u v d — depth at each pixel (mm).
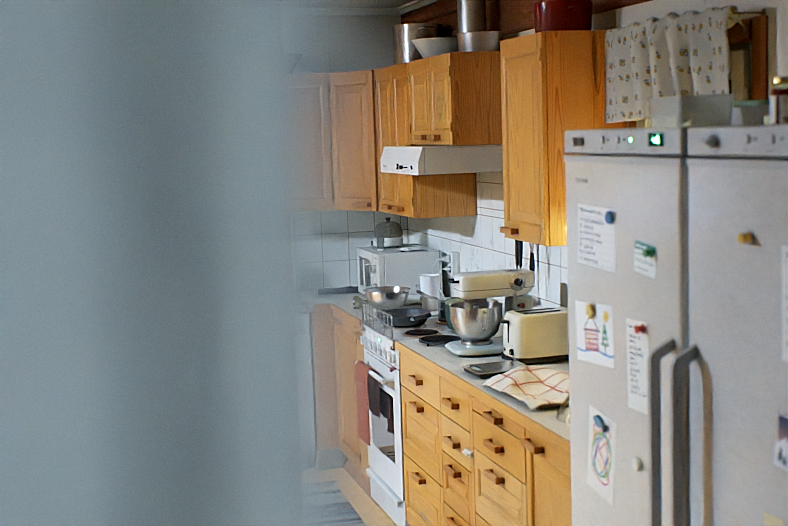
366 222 6779
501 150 5048
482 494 4119
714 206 2370
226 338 112
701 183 2412
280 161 112
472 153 5015
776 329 2190
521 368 4033
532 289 5080
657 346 2563
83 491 108
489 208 5527
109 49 105
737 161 2278
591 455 3009
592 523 3031
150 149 109
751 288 2261
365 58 6682
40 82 103
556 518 3474
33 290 105
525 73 4167
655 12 3900
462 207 5660
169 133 109
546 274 4922
